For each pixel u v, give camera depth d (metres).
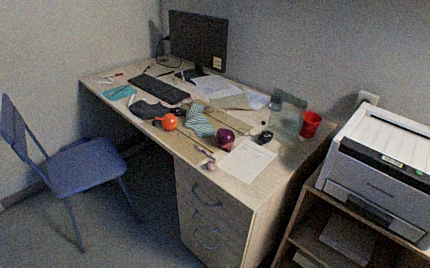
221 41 1.267
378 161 0.624
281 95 1.317
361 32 0.907
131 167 1.905
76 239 1.360
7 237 1.333
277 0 1.110
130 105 1.201
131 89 1.387
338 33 0.975
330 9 0.957
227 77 1.553
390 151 0.701
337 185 0.748
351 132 0.770
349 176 0.706
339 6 0.927
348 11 0.910
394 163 0.610
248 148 0.967
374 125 0.822
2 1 1.086
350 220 1.084
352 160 0.679
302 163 0.910
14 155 1.420
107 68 1.665
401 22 0.797
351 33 0.937
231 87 1.434
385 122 0.828
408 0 0.759
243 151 0.951
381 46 0.875
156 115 1.115
